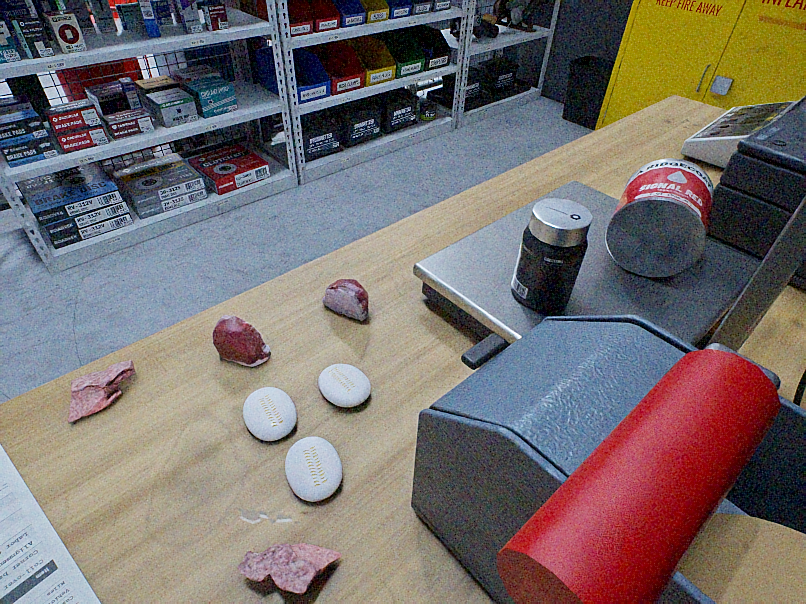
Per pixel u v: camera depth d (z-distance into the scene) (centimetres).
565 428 27.3
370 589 38.8
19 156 180.9
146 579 38.9
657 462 10.8
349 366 54.1
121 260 213.7
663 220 55.3
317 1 244.2
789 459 30.0
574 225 48.6
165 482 44.9
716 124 101.5
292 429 48.6
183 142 303.2
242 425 49.7
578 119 339.0
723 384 12.6
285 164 271.4
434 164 290.3
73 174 218.0
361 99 293.8
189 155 268.5
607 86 312.6
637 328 33.5
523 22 339.7
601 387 29.5
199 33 199.5
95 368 54.6
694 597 21.0
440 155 299.5
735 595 25.8
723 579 26.9
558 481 24.8
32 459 46.3
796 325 63.0
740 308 49.3
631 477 10.6
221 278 206.4
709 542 29.7
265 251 221.4
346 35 238.2
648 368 30.8
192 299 196.1
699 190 57.1
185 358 56.1
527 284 54.0
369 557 40.6
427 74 287.0
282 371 55.0
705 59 250.4
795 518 31.4
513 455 26.9
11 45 163.9
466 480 32.6
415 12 265.5
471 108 335.3
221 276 207.4
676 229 55.1
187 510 43.1
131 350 56.7
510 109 359.6
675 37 256.2
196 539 41.2
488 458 29.1
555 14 335.9
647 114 116.5
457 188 269.5
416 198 260.2
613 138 105.5
